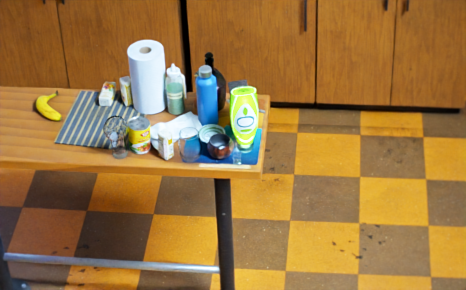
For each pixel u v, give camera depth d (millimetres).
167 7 4894
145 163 3546
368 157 4924
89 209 4771
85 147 3632
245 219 4655
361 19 4787
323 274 4365
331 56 4937
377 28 4804
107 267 4480
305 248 4490
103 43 5072
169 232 4623
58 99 3858
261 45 4954
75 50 5121
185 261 4479
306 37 4891
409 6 4706
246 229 4606
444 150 4925
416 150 4939
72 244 4601
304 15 4768
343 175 4838
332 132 5085
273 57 4987
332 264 4405
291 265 4418
